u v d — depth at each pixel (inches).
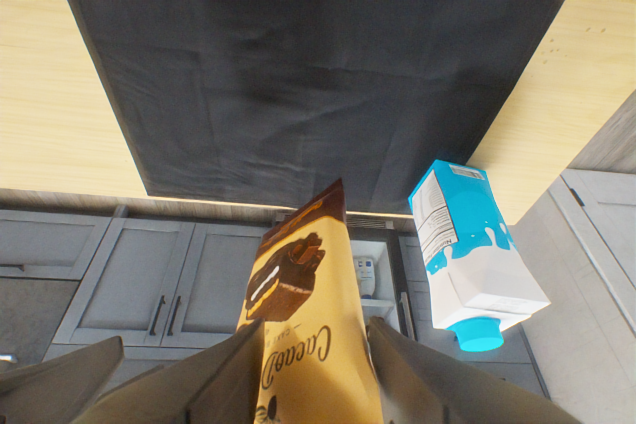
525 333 57.79
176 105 10.22
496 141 11.40
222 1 8.10
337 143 11.36
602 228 50.38
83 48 8.94
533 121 10.80
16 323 49.07
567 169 58.78
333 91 9.91
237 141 11.26
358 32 8.66
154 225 62.67
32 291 52.27
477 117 10.63
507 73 9.52
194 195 13.24
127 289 54.62
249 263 60.35
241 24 8.49
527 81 9.76
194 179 12.58
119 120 10.60
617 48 9.06
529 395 2.65
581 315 47.19
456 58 9.20
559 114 10.61
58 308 51.12
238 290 56.82
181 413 2.45
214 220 69.23
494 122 10.82
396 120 10.69
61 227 60.39
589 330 45.81
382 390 4.34
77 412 4.97
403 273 59.23
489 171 12.44
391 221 68.42
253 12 8.29
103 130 10.92
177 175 12.42
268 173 12.38
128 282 55.39
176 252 59.62
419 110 10.42
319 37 8.71
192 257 59.38
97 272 55.50
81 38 8.75
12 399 5.14
